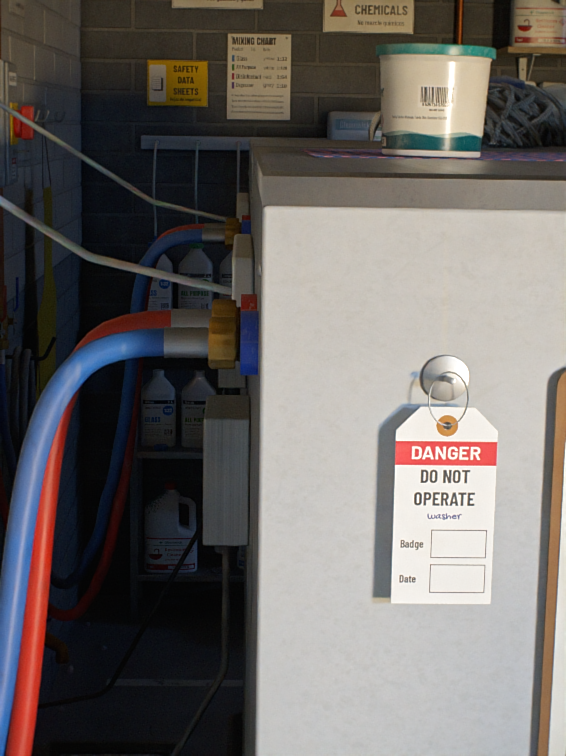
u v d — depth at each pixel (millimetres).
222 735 4046
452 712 919
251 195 1843
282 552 898
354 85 4940
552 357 881
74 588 4892
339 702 916
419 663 913
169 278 1349
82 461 5105
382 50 1240
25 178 3686
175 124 4951
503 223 867
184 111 4941
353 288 871
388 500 894
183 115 4944
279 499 892
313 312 873
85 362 994
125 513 5178
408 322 876
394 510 880
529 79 4951
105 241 5010
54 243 4276
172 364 5093
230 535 1588
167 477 5161
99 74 4913
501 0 4902
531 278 873
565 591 898
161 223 5004
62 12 4387
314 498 893
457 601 891
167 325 1095
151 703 4262
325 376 880
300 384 880
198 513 5184
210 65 4917
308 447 887
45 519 1102
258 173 1099
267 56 4913
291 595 903
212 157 4970
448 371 866
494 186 863
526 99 1968
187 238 1941
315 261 868
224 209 5001
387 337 877
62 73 4409
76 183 4841
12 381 3300
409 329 876
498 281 873
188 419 4923
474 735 922
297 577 901
